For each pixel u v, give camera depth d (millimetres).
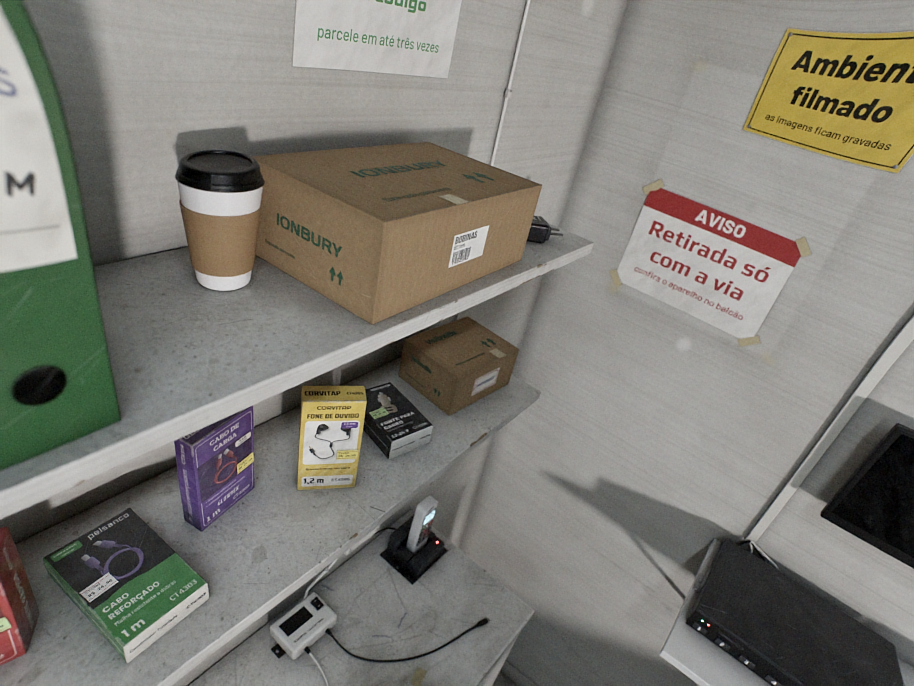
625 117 1020
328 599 1057
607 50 976
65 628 463
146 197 459
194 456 506
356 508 631
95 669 442
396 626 1038
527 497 1518
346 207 425
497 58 742
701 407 1115
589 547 1434
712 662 934
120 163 429
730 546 1113
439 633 1042
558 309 1252
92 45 379
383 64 592
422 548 1155
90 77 386
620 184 1069
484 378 826
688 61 920
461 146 773
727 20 864
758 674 924
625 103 1012
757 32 845
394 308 471
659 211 1036
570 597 1541
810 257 903
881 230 829
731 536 1164
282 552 565
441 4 614
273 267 509
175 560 504
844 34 786
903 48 762
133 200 452
